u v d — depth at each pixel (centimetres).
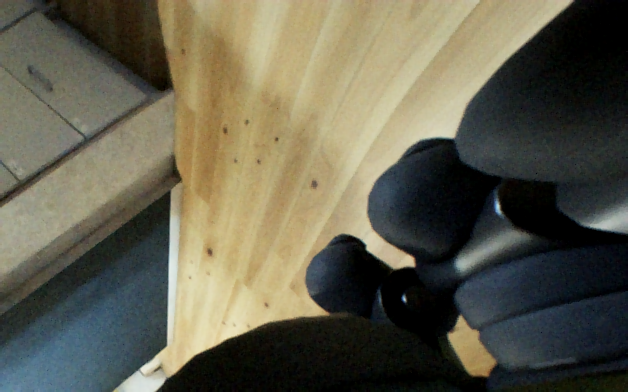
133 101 125.1
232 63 102.6
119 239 163.0
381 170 89.1
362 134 87.2
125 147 133.2
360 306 7.7
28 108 128.4
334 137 93.1
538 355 5.5
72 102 127.5
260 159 118.0
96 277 173.4
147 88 134.7
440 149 6.0
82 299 179.7
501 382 6.1
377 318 7.5
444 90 73.5
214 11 97.5
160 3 109.3
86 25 142.5
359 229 105.2
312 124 95.6
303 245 127.8
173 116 137.1
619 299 5.2
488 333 5.9
